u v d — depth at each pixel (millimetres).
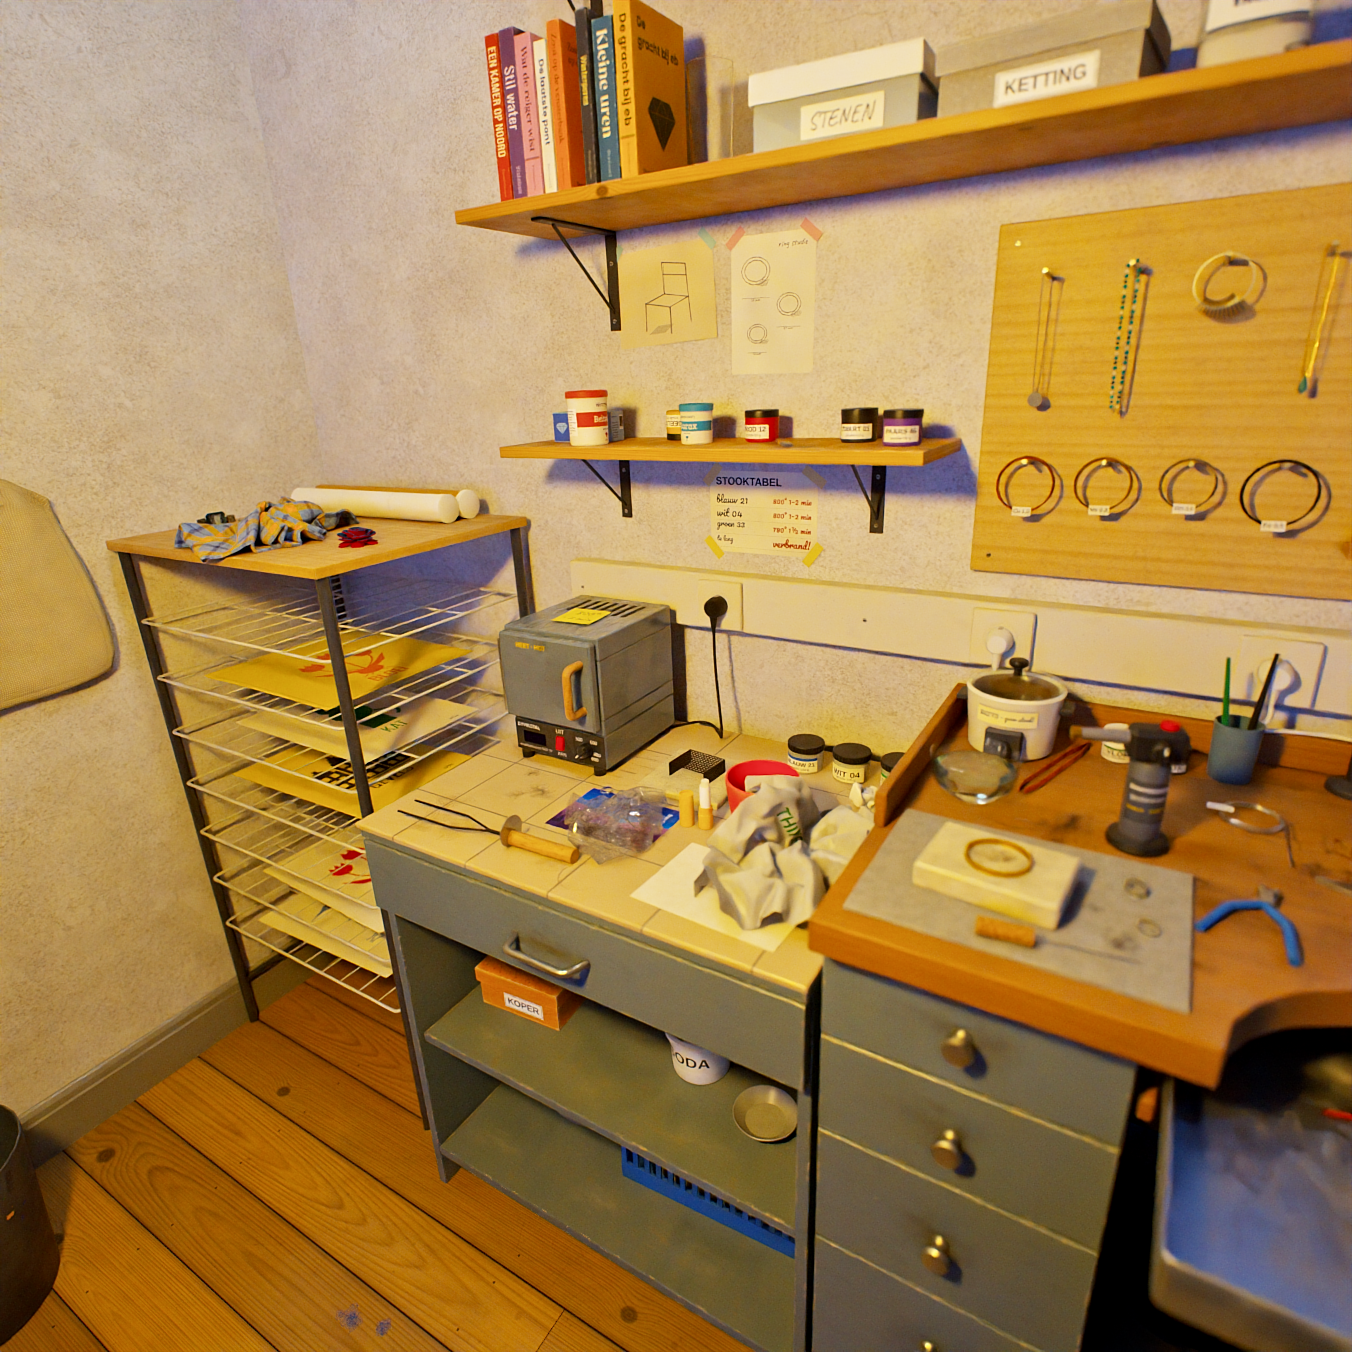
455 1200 1523
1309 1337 521
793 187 1089
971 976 734
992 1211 858
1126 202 998
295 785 1699
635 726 1424
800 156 953
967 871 819
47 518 1474
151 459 1624
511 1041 1412
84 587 1534
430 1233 1466
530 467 1619
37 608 1474
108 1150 1655
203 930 1866
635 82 1055
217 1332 1326
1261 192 921
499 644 1382
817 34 1115
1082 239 1020
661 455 1224
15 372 1417
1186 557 1070
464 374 1632
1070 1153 786
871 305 1190
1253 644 1030
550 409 1549
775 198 1155
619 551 1571
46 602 1485
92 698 1597
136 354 1573
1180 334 999
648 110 1086
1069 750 1114
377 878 1293
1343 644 993
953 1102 840
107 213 1498
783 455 1123
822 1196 988
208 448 1715
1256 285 948
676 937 977
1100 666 1146
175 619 1613
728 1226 1355
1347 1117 702
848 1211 972
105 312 1519
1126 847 892
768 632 1409
